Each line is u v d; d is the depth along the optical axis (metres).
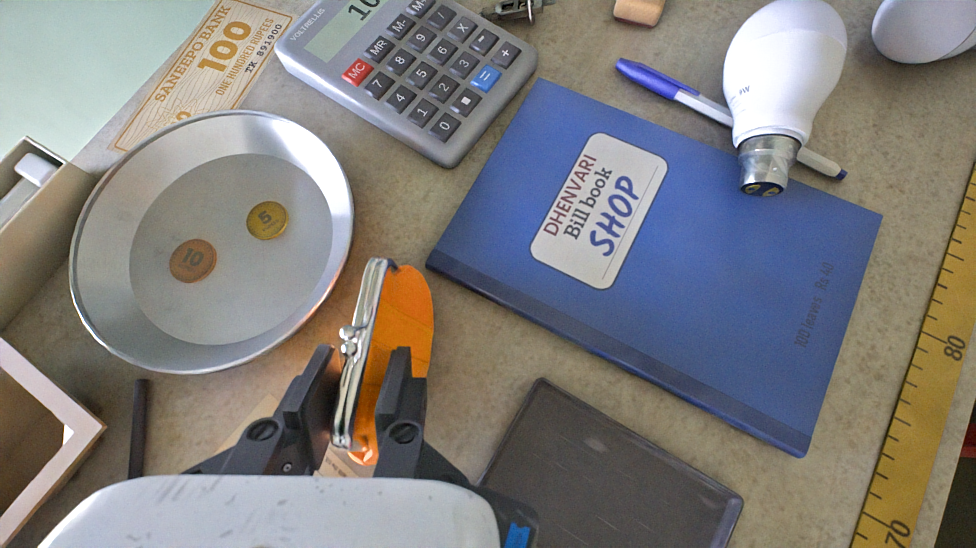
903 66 0.289
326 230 0.267
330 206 0.270
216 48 0.318
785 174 0.236
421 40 0.289
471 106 0.276
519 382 0.240
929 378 0.230
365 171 0.283
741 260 0.245
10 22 0.425
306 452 0.156
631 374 0.239
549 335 0.247
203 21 0.326
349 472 0.230
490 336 0.248
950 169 0.266
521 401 0.237
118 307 0.251
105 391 0.248
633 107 0.288
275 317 0.253
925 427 0.223
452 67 0.283
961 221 0.254
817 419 0.228
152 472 0.234
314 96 0.302
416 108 0.275
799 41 0.227
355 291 0.259
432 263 0.253
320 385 0.163
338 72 0.285
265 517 0.100
